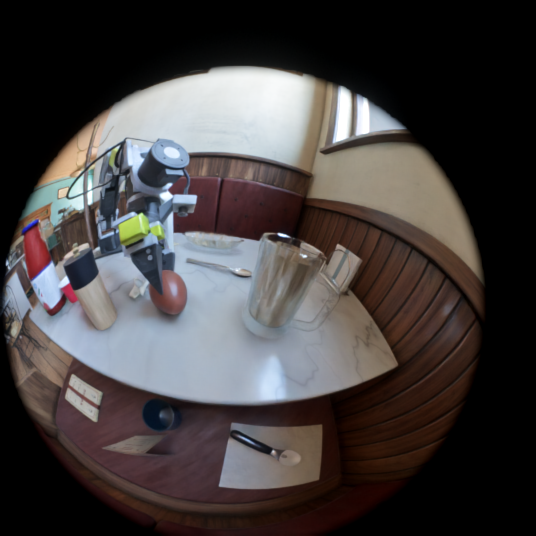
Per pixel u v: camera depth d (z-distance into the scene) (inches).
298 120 10.60
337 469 6.25
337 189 16.26
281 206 27.87
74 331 4.52
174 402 12.01
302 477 6.45
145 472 4.42
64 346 3.46
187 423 10.64
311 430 11.32
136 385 4.37
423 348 4.84
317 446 9.56
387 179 5.54
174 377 5.19
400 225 6.51
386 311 10.31
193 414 11.57
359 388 11.89
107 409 7.98
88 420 5.27
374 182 7.93
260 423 12.00
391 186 5.57
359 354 7.73
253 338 7.60
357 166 9.28
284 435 10.97
